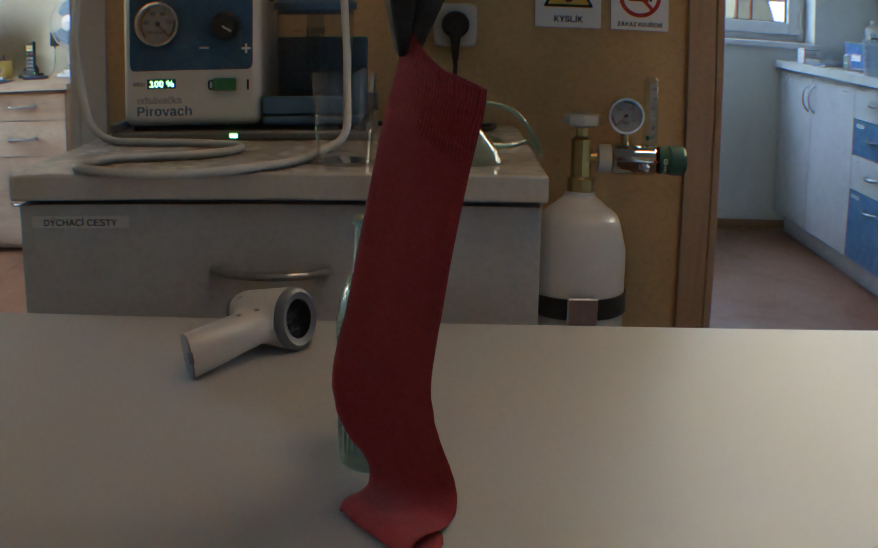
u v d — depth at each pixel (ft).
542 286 5.210
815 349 3.290
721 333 3.459
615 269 5.161
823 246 15.745
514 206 3.864
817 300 13.344
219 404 2.804
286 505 2.235
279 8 4.760
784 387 2.949
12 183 3.820
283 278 3.835
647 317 5.742
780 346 3.321
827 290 13.850
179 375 3.019
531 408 2.803
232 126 4.926
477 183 3.788
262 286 3.954
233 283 3.953
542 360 3.186
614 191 5.579
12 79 16.777
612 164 5.181
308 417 2.727
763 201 17.746
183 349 3.015
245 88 4.711
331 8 4.709
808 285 14.101
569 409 2.796
